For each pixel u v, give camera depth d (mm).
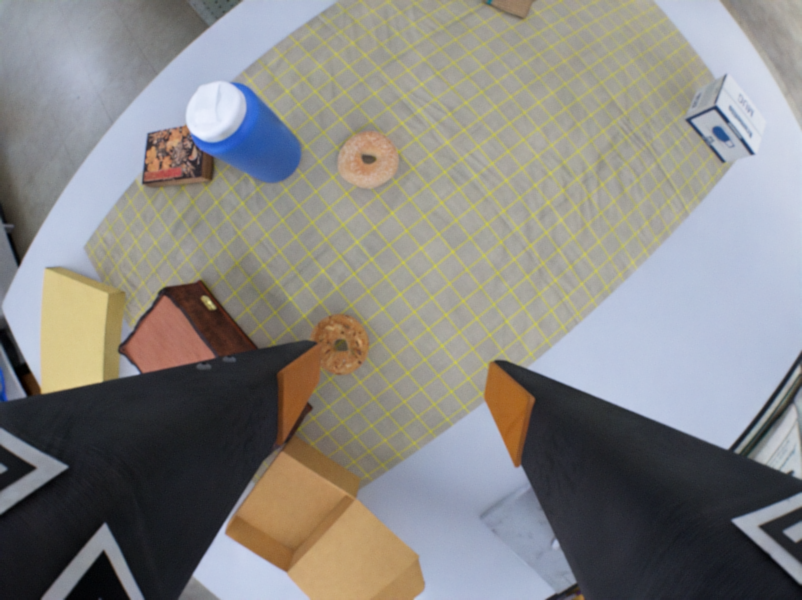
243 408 51
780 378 574
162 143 514
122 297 568
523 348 574
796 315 557
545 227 554
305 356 83
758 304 558
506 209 552
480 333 572
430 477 600
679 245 551
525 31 518
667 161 535
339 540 535
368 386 584
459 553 619
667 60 511
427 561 622
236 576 640
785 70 1187
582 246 555
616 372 577
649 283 560
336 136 545
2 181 1352
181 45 1281
